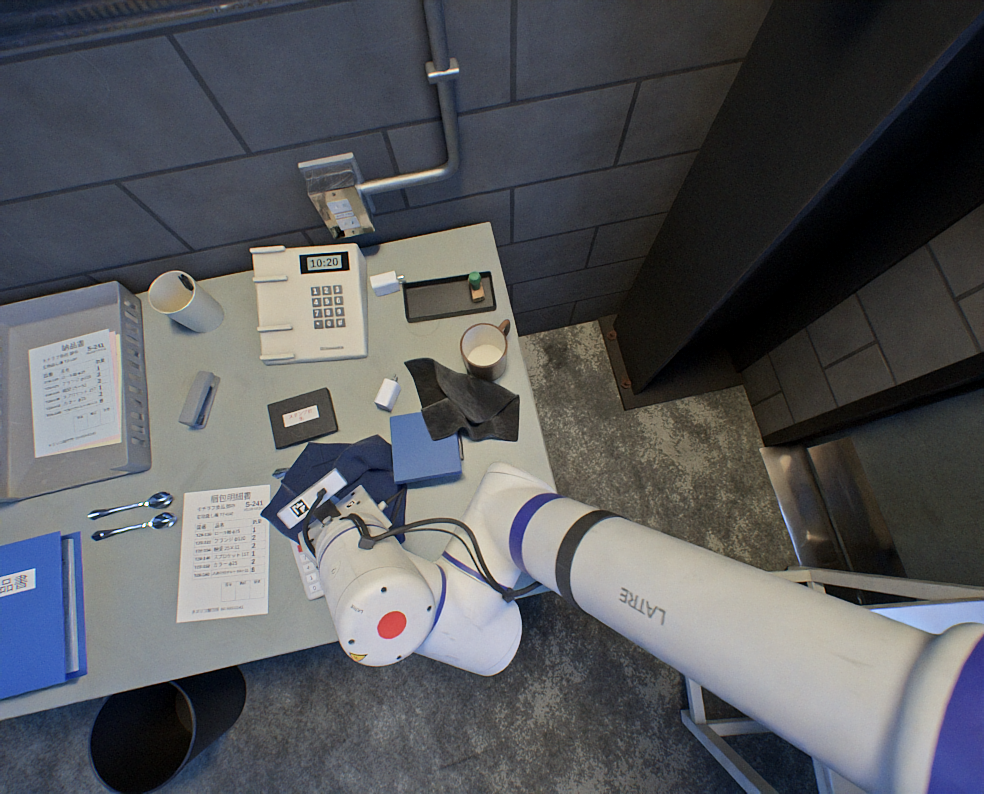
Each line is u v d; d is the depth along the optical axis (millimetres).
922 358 996
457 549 611
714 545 1560
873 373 1126
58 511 897
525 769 1416
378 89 713
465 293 989
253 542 878
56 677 788
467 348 921
